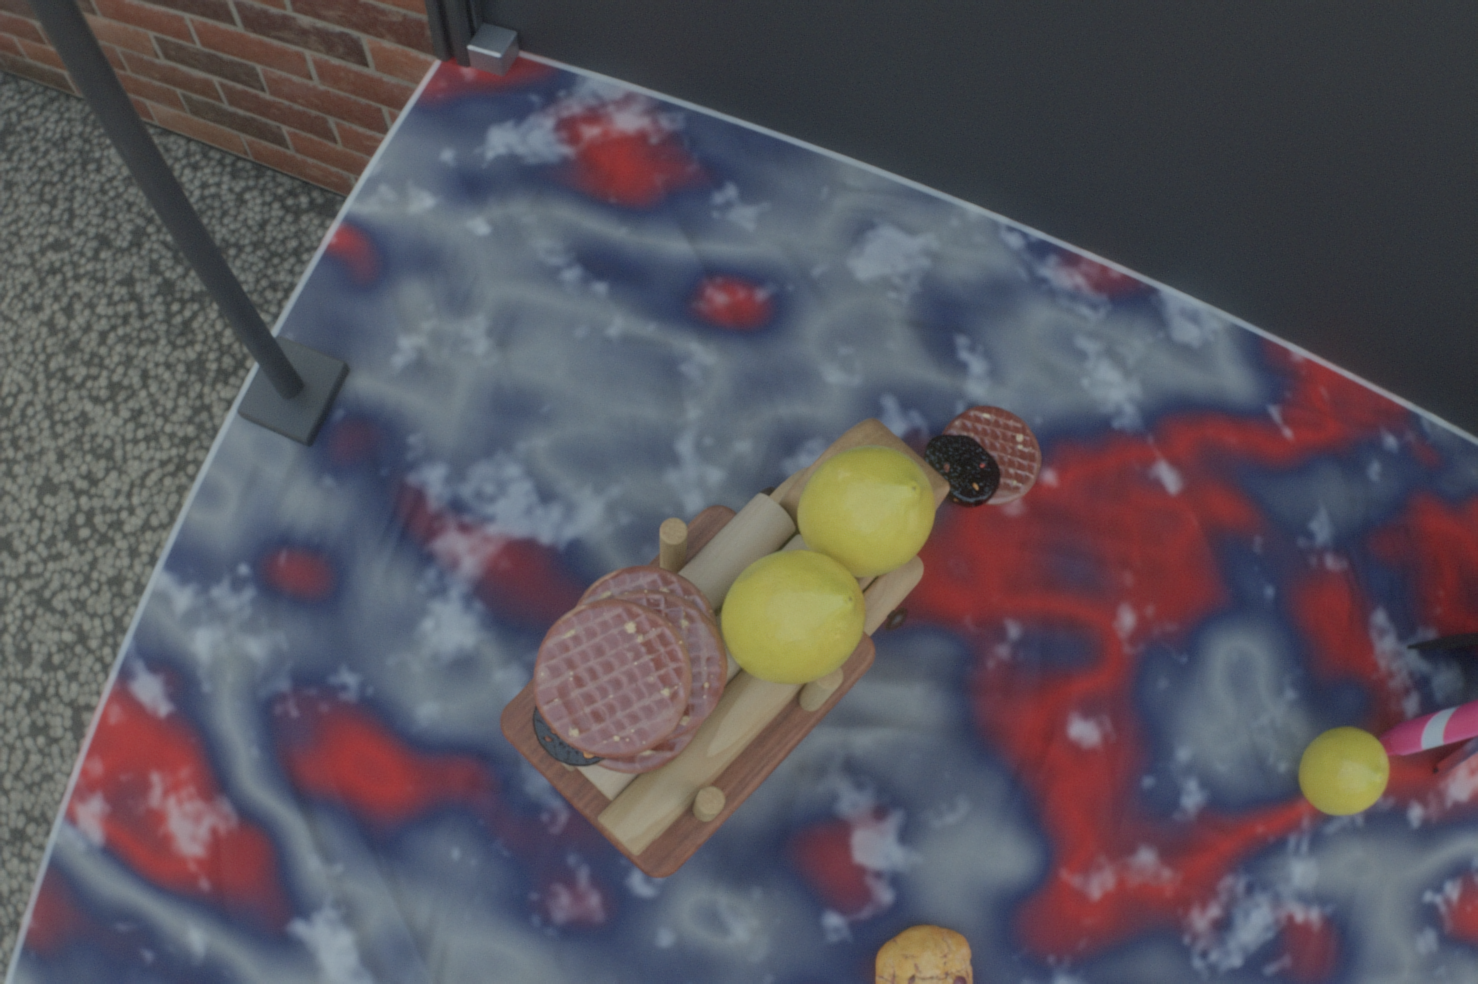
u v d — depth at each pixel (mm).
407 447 736
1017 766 704
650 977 647
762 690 546
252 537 709
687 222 802
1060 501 760
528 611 710
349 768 670
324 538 713
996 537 749
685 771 531
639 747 489
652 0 738
